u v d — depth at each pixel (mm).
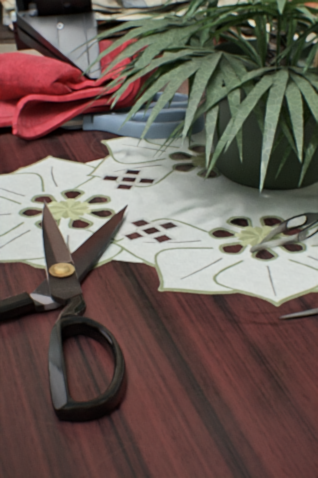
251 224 748
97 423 544
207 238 729
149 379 580
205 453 521
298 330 623
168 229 742
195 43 765
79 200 787
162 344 611
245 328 626
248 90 709
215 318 637
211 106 700
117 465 513
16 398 564
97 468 511
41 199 791
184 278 679
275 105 686
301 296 659
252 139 777
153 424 543
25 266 697
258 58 815
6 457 518
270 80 707
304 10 684
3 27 1667
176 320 635
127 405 558
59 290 645
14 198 791
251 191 799
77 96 893
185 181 816
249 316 638
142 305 651
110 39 1673
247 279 677
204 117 944
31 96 887
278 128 766
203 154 864
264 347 607
